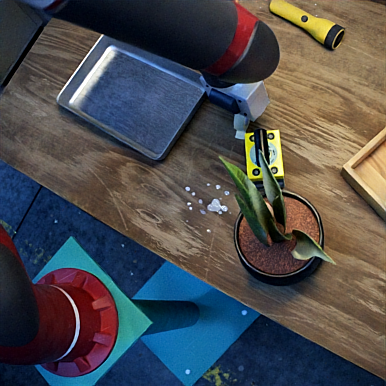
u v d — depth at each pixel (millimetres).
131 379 1638
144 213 825
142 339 1656
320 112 788
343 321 688
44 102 956
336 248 721
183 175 825
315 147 774
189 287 1663
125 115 886
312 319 702
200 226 791
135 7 333
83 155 892
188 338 1613
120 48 931
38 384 1727
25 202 1965
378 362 657
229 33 411
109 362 736
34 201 1953
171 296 1671
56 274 793
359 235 717
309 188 759
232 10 408
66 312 647
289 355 1519
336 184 748
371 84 776
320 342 689
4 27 1907
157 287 1694
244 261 618
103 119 897
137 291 1724
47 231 1896
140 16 342
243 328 1573
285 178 774
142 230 817
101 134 893
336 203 740
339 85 792
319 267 721
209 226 787
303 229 615
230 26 408
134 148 820
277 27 856
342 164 754
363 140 755
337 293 702
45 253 1871
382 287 685
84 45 969
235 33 421
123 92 902
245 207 420
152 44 382
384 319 672
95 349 738
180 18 364
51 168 905
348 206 733
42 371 762
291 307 716
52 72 973
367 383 1423
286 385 1493
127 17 338
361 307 686
